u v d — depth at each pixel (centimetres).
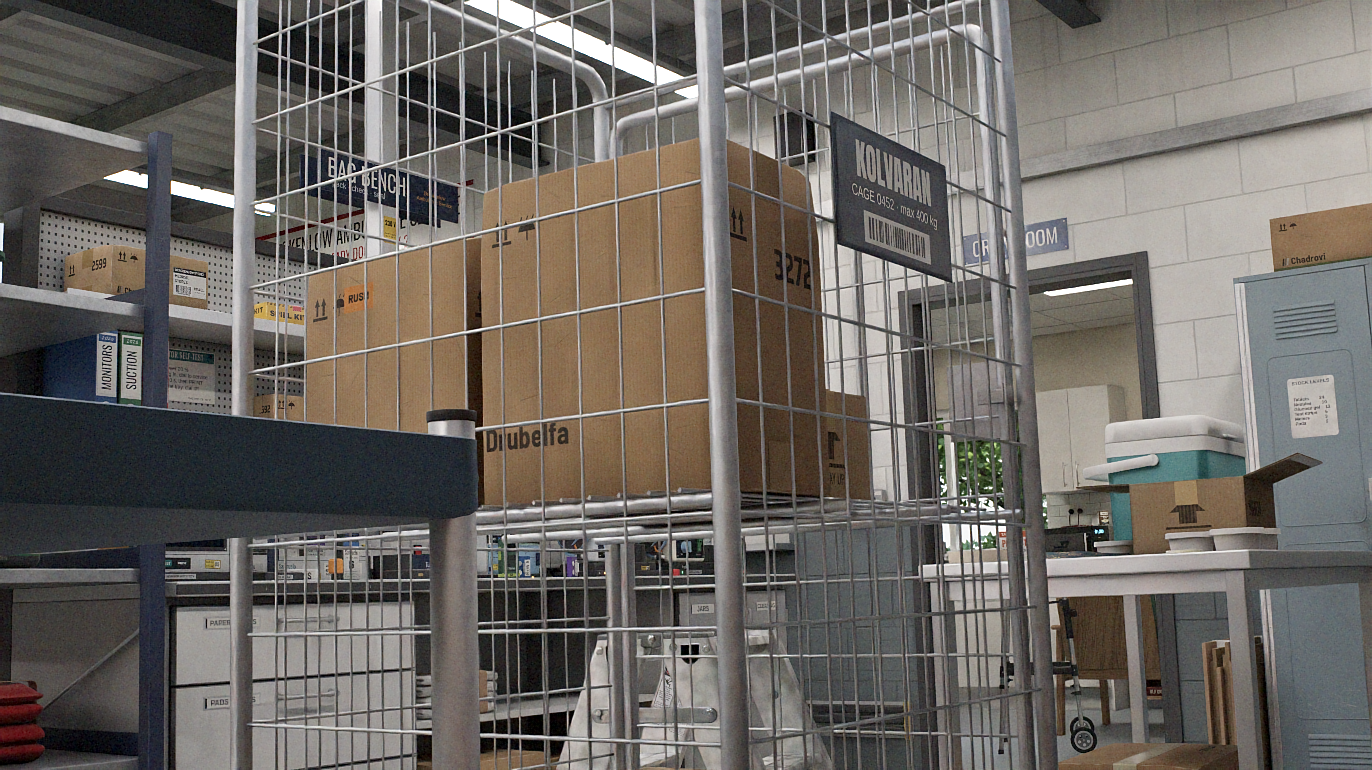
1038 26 602.1
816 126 206.6
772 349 144.0
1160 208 565.0
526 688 509.2
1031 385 183.7
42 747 310.2
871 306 636.9
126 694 330.7
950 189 193.3
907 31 638.6
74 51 678.1
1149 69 572.4
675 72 627.4
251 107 173.4
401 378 161.5
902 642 151.3
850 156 152.1
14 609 362.0
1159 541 307.6
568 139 750.3
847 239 149.6
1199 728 538.3
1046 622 179.7
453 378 156.7
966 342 172.3
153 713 314.4
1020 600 181.6
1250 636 263.2
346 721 361.5
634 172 144.3
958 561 298.0
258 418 70.2
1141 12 576.4
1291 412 486.3
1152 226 566.3
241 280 170.1
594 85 229.1
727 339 129.2
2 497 59.4
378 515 76.4
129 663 331.0
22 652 358.1
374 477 75.7
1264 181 542.4
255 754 338.7
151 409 65.4
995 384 188.1
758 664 281.7
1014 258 185.9
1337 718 468.7
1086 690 955.6
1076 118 588.7
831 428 178.4
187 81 721.8
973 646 998.4
